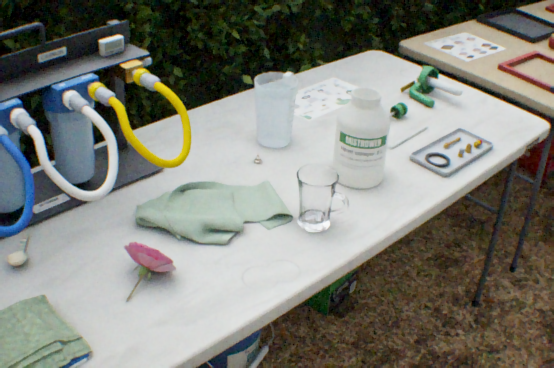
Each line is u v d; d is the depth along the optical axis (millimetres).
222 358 1793
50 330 1010
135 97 1878
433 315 2230
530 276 2425
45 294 1143
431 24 2985
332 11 2394
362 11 2417
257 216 1385
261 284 1208
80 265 1222
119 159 1545
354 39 2570
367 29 2542
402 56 2680
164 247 1286
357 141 1435
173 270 1228
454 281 2385
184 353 1050
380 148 1456
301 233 1349
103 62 1351
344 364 2022
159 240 1305
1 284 1154
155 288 1182
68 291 1156
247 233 1340
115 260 1242
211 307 1148
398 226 1386
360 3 2443
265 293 1188
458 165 1590
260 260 1268
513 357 2053
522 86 2118
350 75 2081
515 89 2088
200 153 1608
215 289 1190
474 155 1639
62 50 1335
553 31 2656
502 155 1683
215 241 1297
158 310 1133
